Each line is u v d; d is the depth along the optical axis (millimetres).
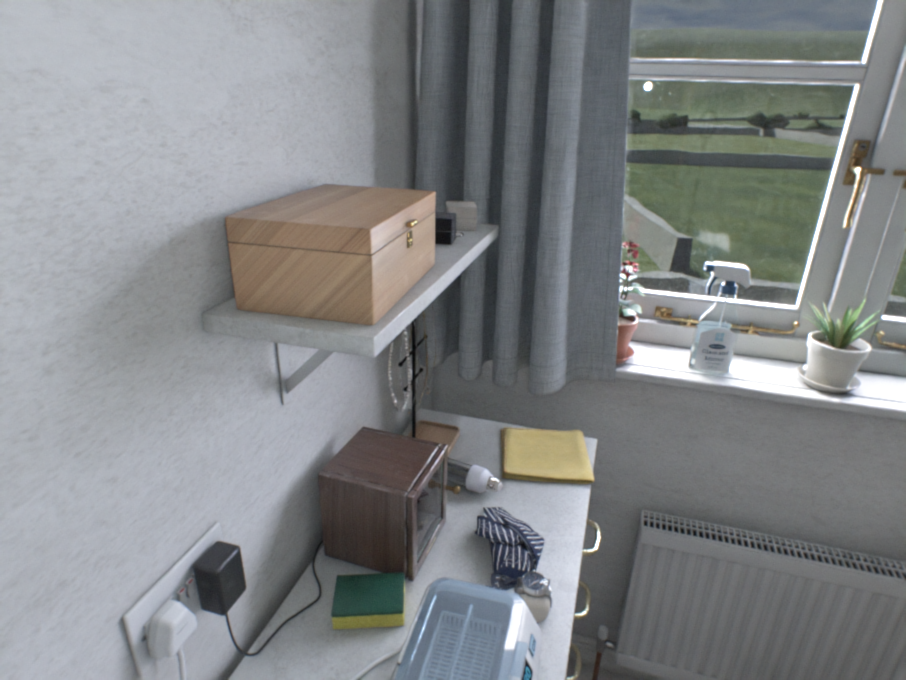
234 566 677
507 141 1057
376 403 1156
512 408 1487
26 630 477
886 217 1225
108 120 486
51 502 483
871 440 1268
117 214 507
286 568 891
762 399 1257
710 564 1380
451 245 925
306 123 776
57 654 510
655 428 1398
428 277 766
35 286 445
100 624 552
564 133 1014
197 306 621
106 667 566
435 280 755
